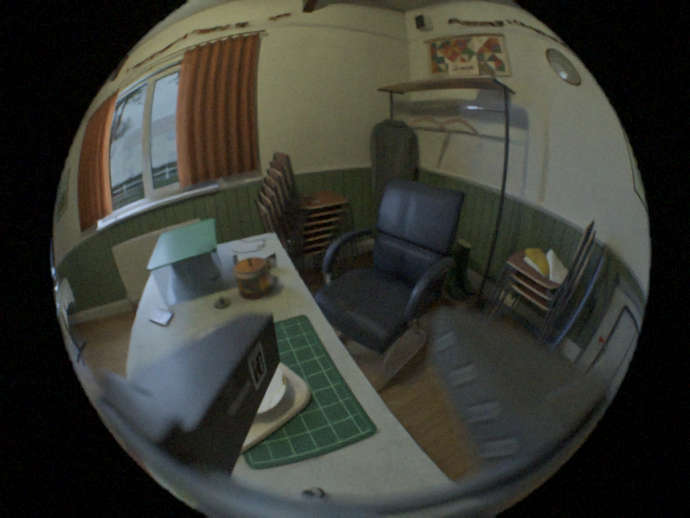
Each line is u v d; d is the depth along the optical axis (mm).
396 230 1409
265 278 839
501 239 1745
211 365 59
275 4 1111
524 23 482
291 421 441
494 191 1692
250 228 2071
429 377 1316
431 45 1610
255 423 421
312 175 2134
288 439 397
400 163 2281
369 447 388
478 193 1857
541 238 1384
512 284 1141
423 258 1309
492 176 1680
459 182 2018
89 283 1247
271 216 1505
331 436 412
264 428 413
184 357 60
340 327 1194
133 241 1457
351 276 1418
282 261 1085
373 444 395
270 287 875
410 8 1481
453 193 1208
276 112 1747
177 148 1409
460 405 63
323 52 1631
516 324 1615
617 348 486
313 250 1819
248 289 817
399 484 293
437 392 1209
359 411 472
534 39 583
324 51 1629
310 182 2153
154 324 662
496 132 1497
